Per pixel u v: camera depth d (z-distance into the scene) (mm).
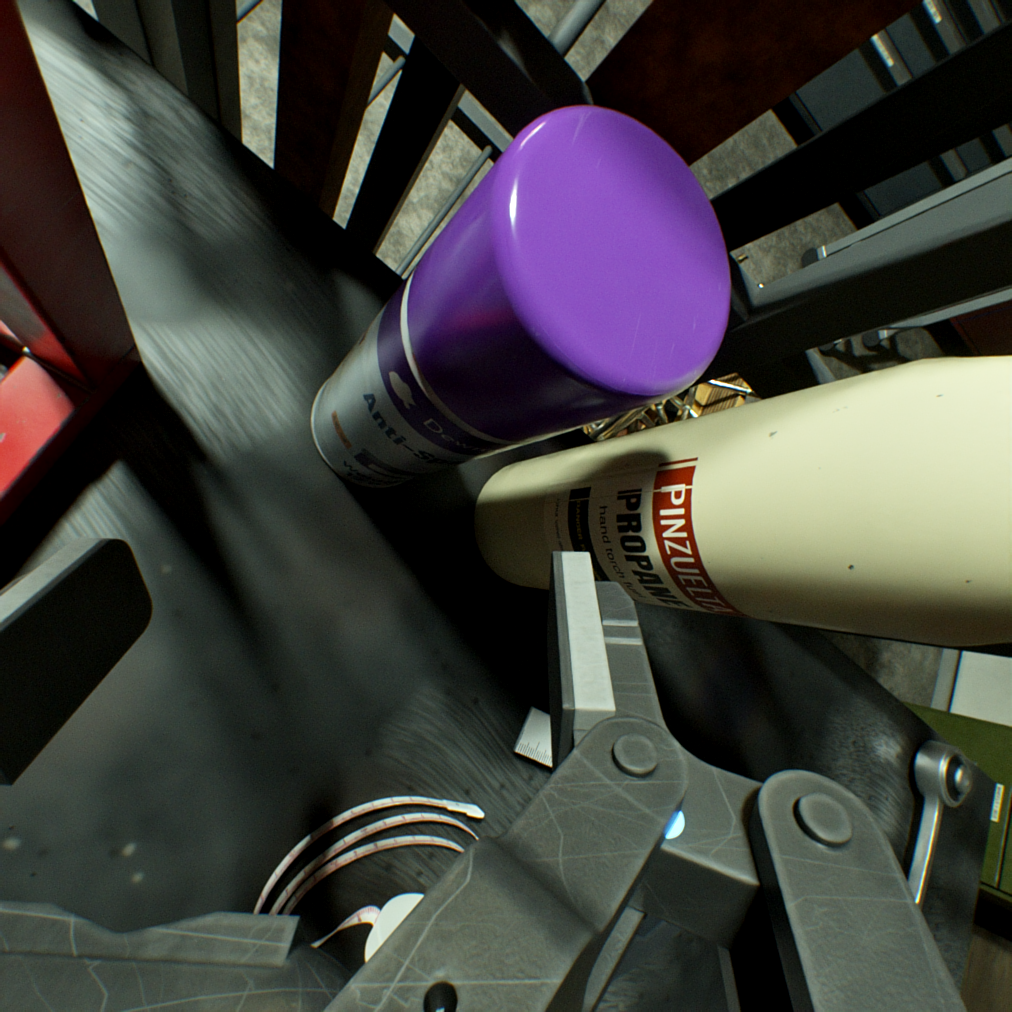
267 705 257
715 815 62
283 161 386
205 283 257
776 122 1998
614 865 53
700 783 65
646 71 196
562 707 70
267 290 270
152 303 247
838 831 54
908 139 170
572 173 108
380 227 393
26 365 204
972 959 1810
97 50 244
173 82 403
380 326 169
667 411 757
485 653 311
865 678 482
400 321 150
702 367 122
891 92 163
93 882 223
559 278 104
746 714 408
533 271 102
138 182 247
